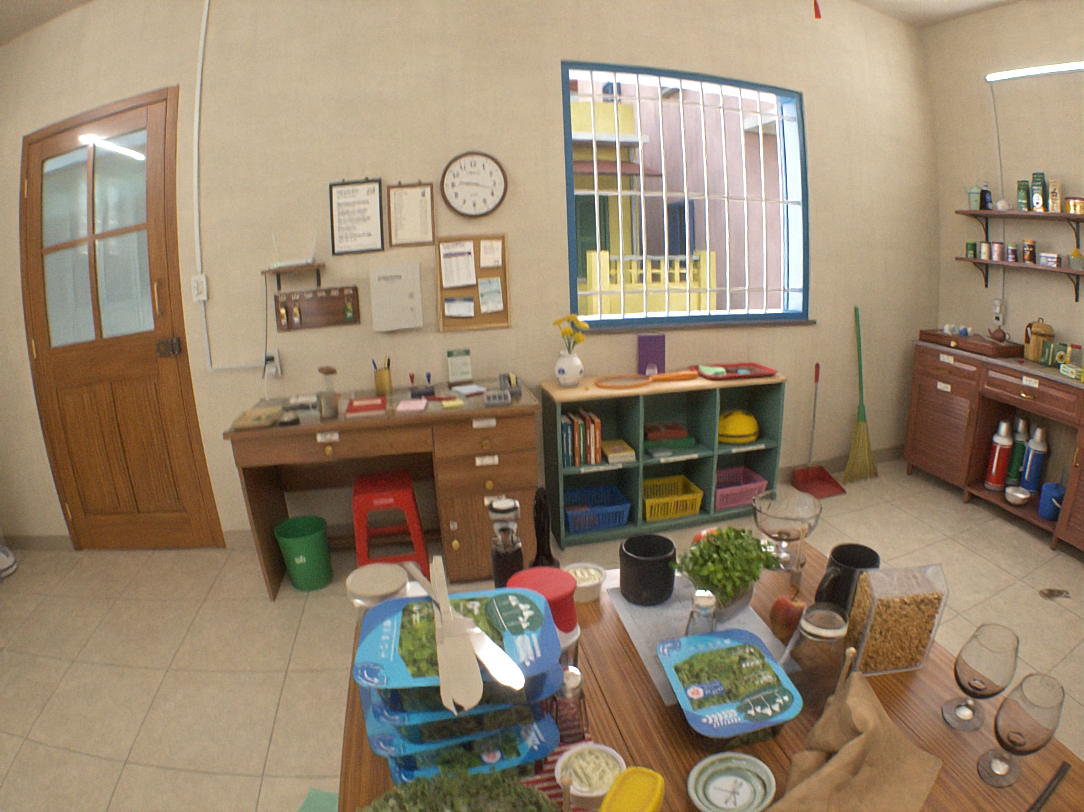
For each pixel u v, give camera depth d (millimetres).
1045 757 379
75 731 1148
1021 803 336
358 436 2005
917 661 616
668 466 2909
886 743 467
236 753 1272
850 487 2984
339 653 1805
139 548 2409
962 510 2513
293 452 1964
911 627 603
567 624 677
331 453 1967
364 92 2183
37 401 2098
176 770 1145
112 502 2326
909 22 2590
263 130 2119
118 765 1085
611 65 2398
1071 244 1996
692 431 2813
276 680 1627
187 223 2135
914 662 617
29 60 1614
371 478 2261
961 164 2692
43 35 1598
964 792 392
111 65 1808
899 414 3252
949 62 2515
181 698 1453
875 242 2914
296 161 2193
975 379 2449
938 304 3138
